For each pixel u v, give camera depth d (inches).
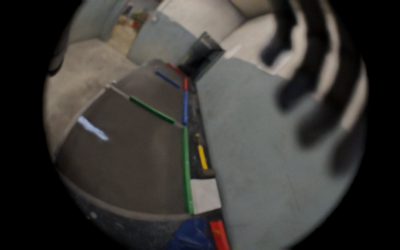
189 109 34.62
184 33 71.47
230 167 18.37
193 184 14.42
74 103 15.21
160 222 5.58
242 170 16.04
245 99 25.44
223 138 24.48
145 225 3.93
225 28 73.16
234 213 10.74
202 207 11.25
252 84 25.96
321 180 4.01
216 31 74.41
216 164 21.46
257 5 39.56
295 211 4.01
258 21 45.42
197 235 5.54
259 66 26.67
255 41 35.84
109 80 41.80
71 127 3.90
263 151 15.14
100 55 40.66
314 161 6.84
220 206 12.58
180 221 7.23
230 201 13.19
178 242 3.45
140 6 212.78
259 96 22.18
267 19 37.44
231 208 11.92
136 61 76.17
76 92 17.30
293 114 13.60
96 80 32.23
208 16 64.00
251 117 21.25
